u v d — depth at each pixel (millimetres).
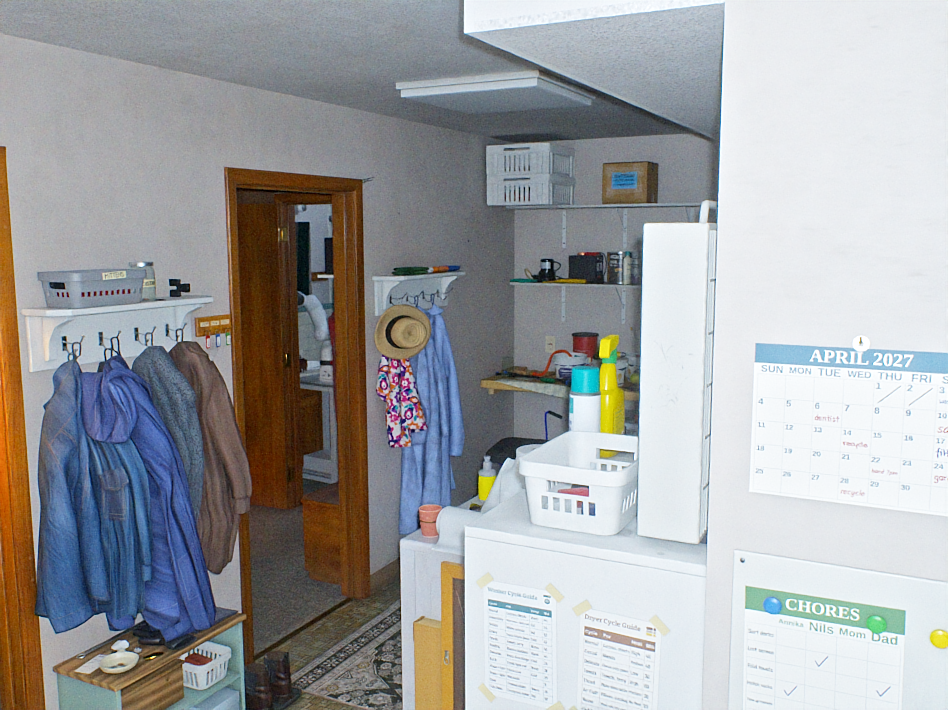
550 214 5792
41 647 2871
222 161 3470
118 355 2934
